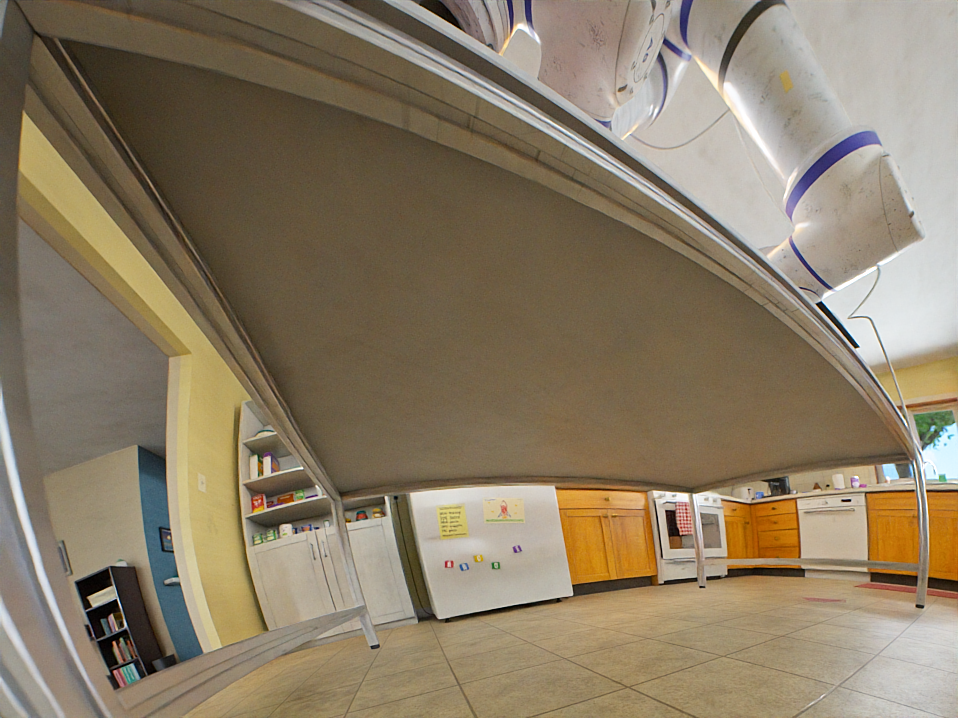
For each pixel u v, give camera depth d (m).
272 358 0.148
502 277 0.130
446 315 0.188
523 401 0.534
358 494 0.905
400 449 0.666
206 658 0.159
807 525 2.135
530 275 0.132
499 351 0.315
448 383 0.395
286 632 0.337
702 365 0.382
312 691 0.667
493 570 1.541
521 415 0.610
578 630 0.969
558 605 1.691
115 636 0.906
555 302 0.194
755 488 2.866
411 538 1.914
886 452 0.674
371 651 1.092
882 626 0.680
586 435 0.796
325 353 0.189
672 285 0.152
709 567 2.428
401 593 1.679
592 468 1.165
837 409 0.469
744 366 0.363
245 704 0.623
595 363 0.389
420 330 0.209
